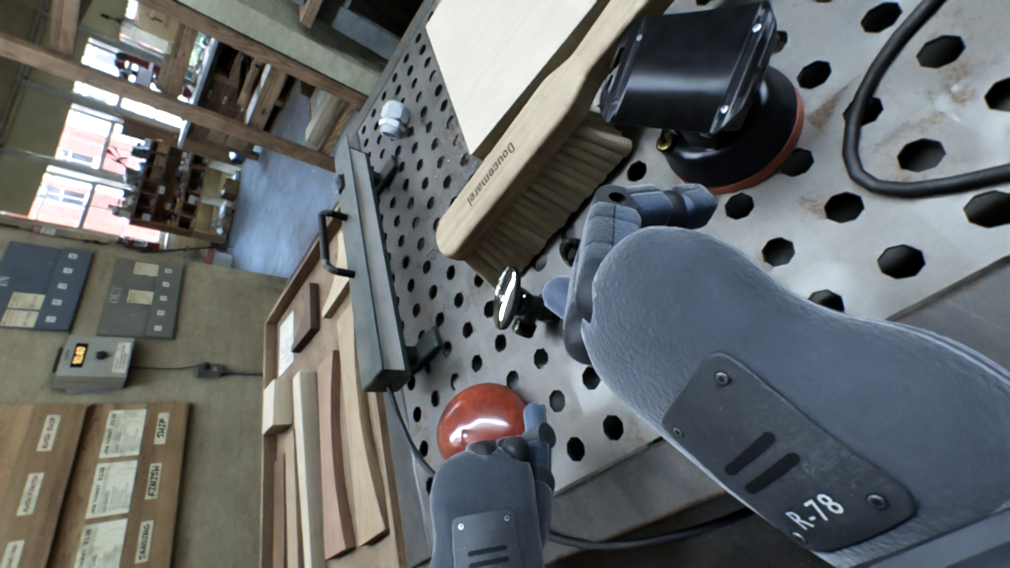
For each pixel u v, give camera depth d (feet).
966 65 0.711
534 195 1.193
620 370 0.381
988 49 0.696
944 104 0.721
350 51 5.844
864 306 0.744
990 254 0.649
